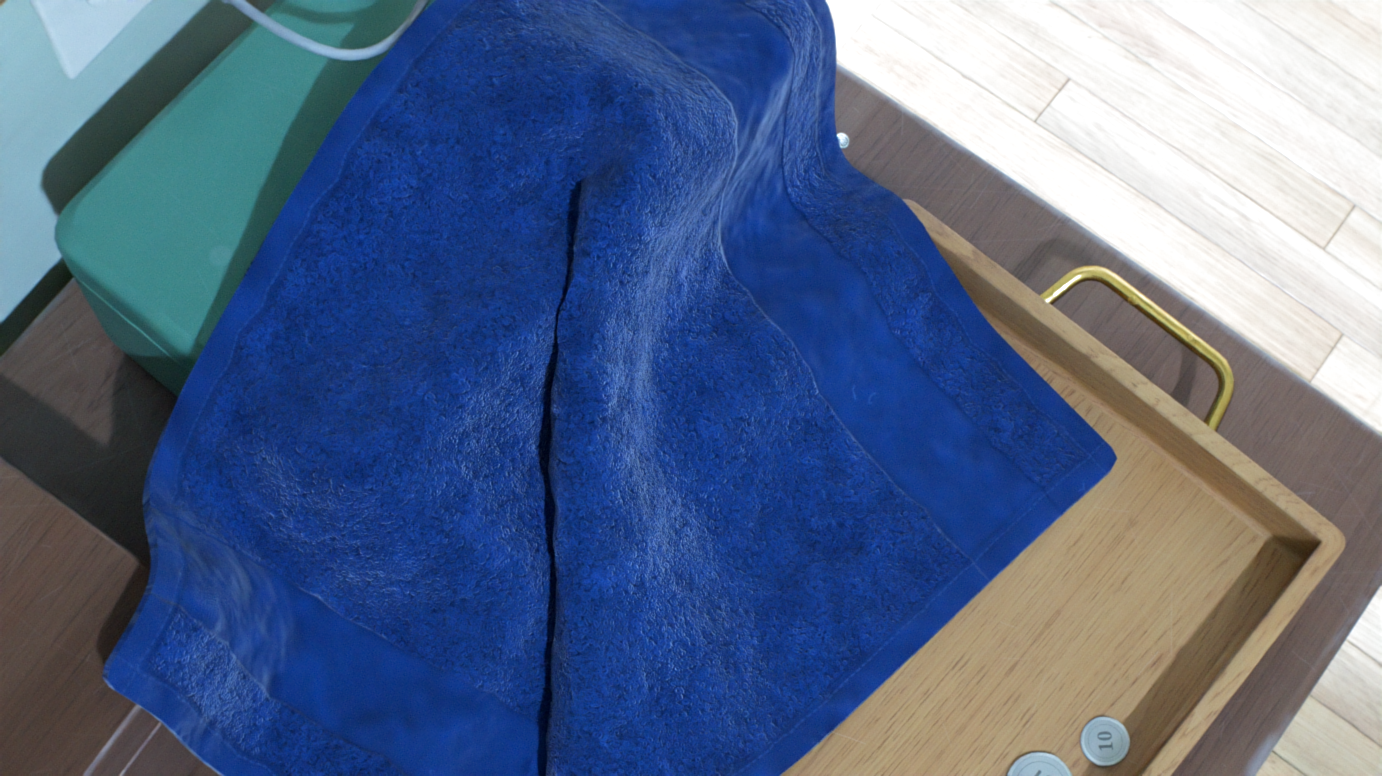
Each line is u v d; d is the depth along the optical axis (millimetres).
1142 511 777
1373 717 1648
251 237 718
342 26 745
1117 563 770
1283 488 755
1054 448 779
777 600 759
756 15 743
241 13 845
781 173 783
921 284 784
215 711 689
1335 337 1752
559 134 709
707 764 728
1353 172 1804
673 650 730
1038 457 778
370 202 695
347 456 689
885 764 745
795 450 771
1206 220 1785
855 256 775
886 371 784
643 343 738
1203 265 1771
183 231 718
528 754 736
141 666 656
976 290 792
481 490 714
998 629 761
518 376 713
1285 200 1793
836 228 782
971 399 785
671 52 732
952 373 788
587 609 714
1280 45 1843
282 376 695
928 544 767
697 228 750
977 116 1812
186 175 725
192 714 678
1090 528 774
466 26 702
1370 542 781
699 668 734
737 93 733
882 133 831
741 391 758
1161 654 759
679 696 728
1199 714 728
